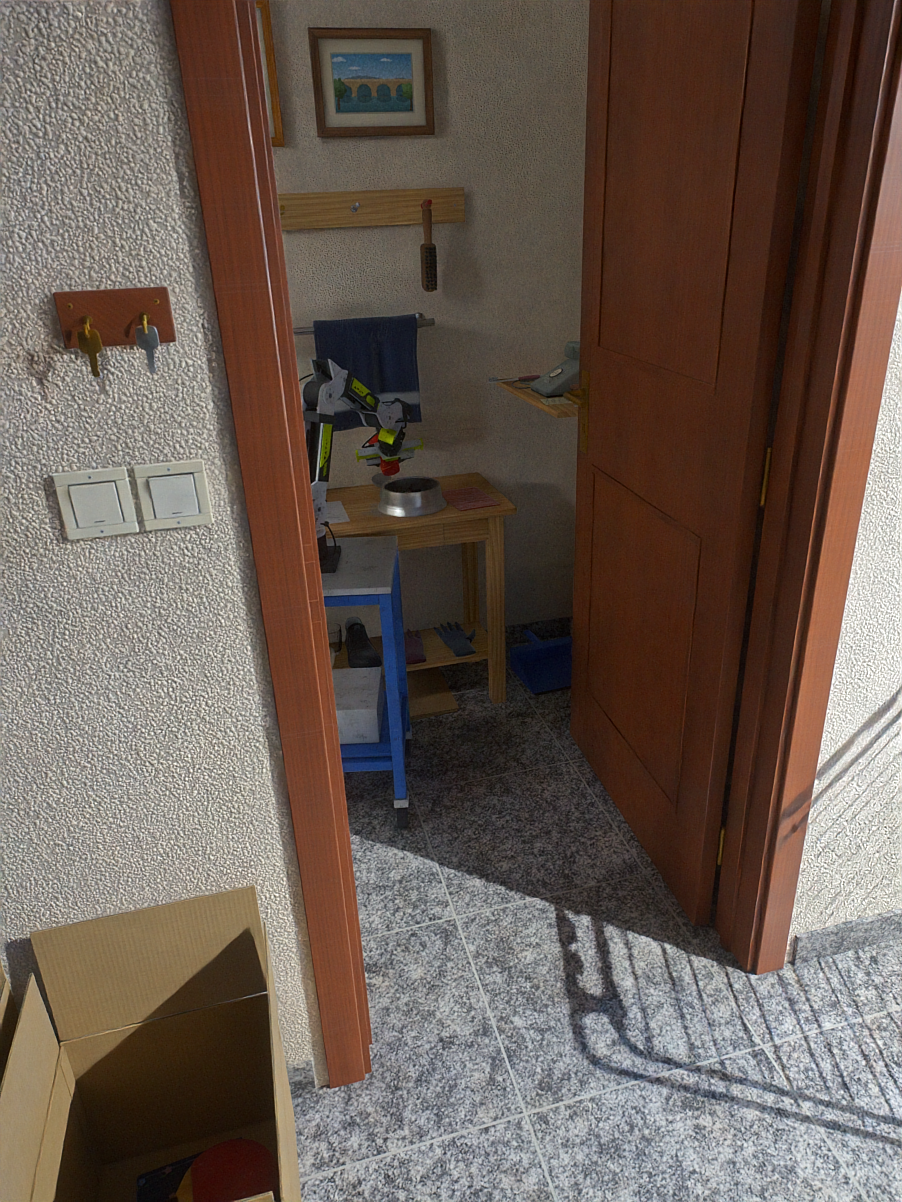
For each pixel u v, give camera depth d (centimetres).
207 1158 137.7
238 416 100.8
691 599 161.1
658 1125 143.1
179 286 94.9
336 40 216.6
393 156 231.6
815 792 154.6
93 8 83.4
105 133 87.6
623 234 171.3
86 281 92.4
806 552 132.6
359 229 236.6
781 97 117.7
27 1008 117.5
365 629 267.3
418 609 288.8
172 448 101.6
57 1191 118.1
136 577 106.7
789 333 129.2
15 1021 122.1
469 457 271.7
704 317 144.6
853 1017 160.5
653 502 173.2
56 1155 119.5
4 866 118.1
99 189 89.4
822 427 124.9
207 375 99.3
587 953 176.2
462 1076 152.4
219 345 98.4
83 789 116.5
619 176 169.9
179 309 95.8
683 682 169.1
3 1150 102.9
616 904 188.2
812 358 125.0
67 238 90.4
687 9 138.3
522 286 254.4
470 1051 156.8
